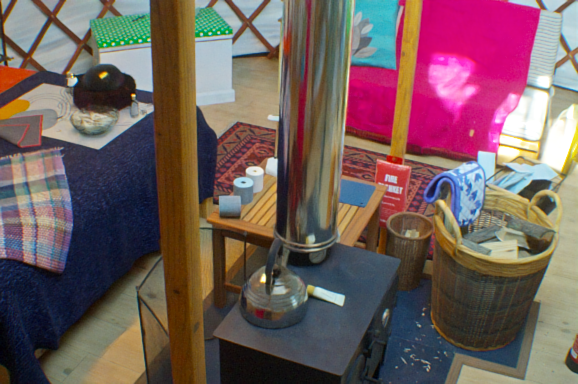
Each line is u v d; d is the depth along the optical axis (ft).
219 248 9.287
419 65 14.720
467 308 8.806
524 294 8.666
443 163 13.686
